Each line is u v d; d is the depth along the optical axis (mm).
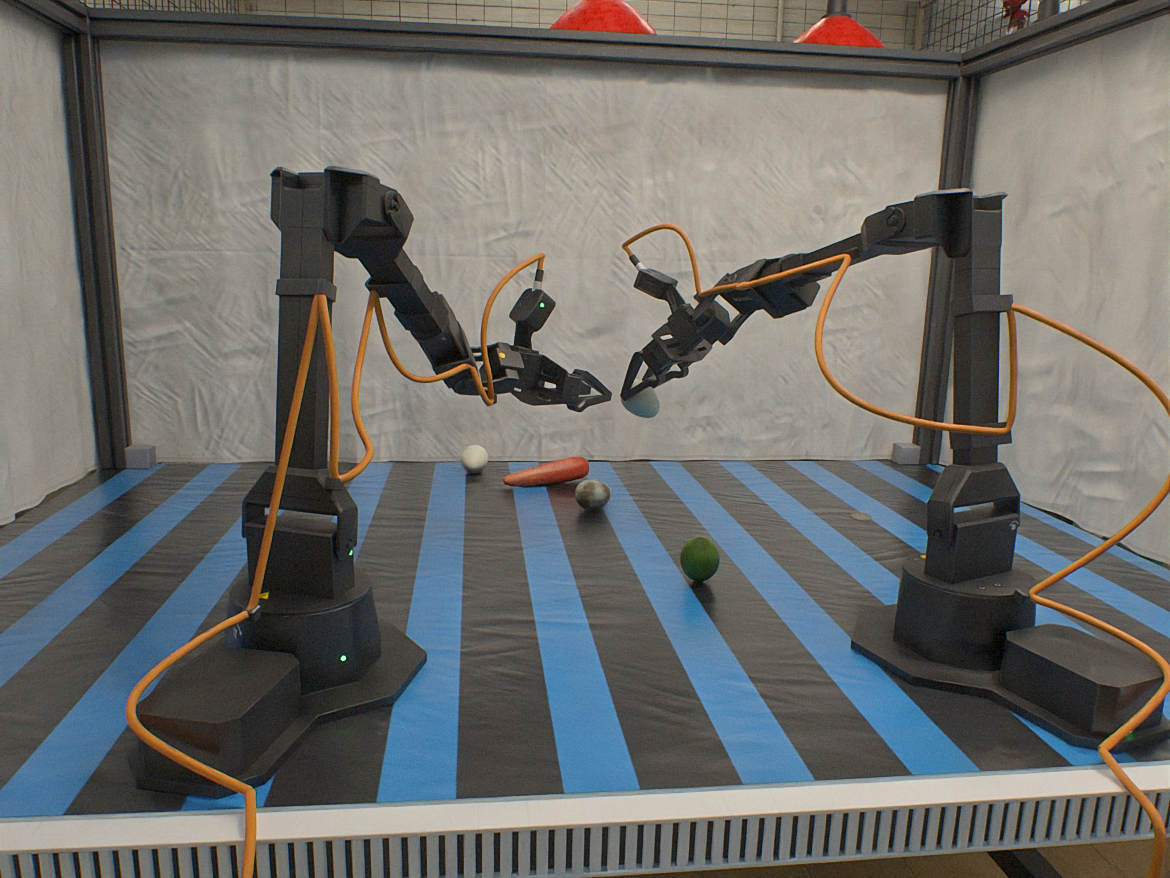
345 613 764
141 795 623
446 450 1648
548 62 1522
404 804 626
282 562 780
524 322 1096
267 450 1614
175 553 1120
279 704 684
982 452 847
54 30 1378
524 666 836
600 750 696
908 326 1699
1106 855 1728
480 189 1555
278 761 658
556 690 791
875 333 1691
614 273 1616
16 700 748
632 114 1555
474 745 699
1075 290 1344
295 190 751
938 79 1589
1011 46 1422
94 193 1437
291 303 761
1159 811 670
